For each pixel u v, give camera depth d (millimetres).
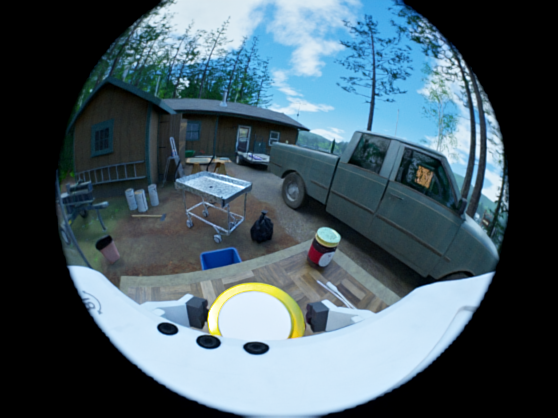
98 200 1227
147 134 1882
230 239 1827
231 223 2018
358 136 1763
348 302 278
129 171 1866
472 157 1603
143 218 1589
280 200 3370
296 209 3064
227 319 50
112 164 1466
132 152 1784
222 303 59
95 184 1143
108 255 569
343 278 368
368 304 265
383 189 1405
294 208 2982
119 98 950
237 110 7058
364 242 2197
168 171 3095
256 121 8211
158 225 1606
